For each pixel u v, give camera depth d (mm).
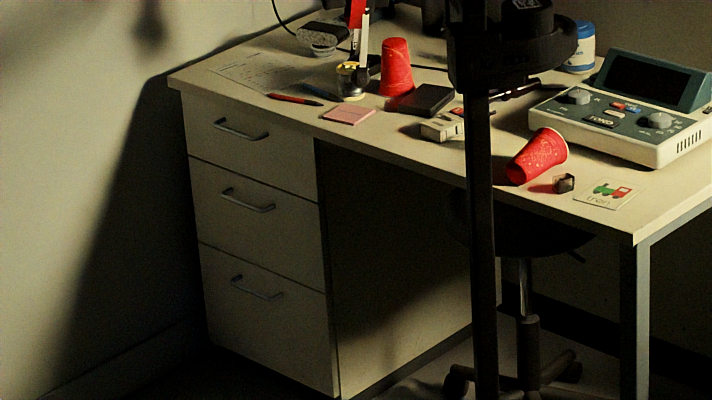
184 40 4168
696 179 3466
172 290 4351
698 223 4014
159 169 4218
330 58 4101
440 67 4016
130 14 4033
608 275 4257
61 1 3886
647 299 3429
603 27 3998
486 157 3112
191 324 4410
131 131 4125
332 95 3896
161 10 4094
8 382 4059
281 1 4359
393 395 4249
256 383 4332
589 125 3582
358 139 3718
